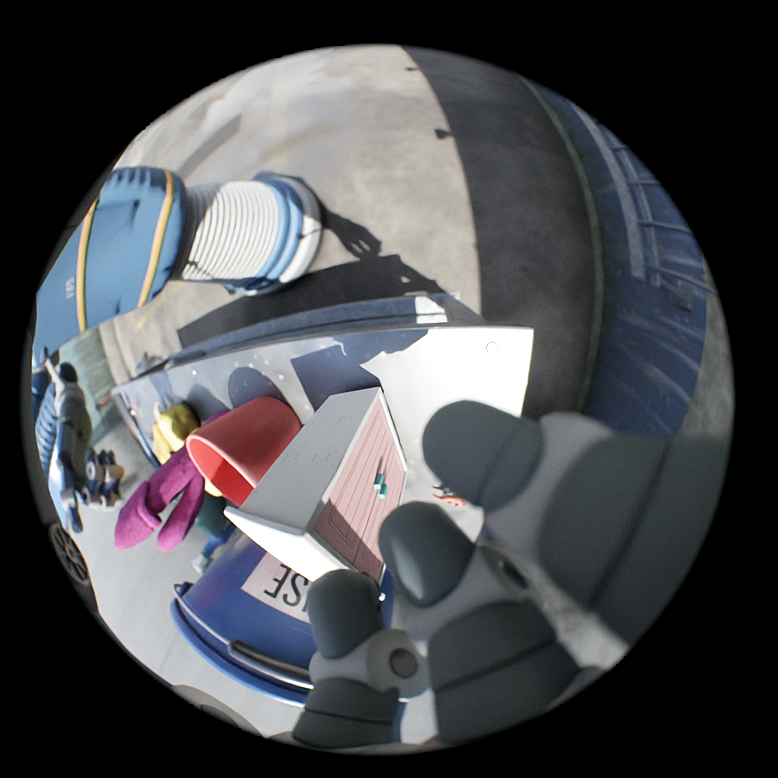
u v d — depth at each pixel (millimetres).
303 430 143
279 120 364
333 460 104
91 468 96
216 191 319
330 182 613
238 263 557
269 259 639
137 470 979
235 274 601
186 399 290
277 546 80
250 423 169
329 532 84
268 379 210
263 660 56
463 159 445
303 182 621
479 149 390
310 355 182
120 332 1732
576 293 593
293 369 195
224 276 581
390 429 180
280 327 759
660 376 265
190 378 255
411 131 403
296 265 747
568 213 419
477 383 157
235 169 563
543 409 901
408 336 153
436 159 475
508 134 281
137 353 1746
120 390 518
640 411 375
